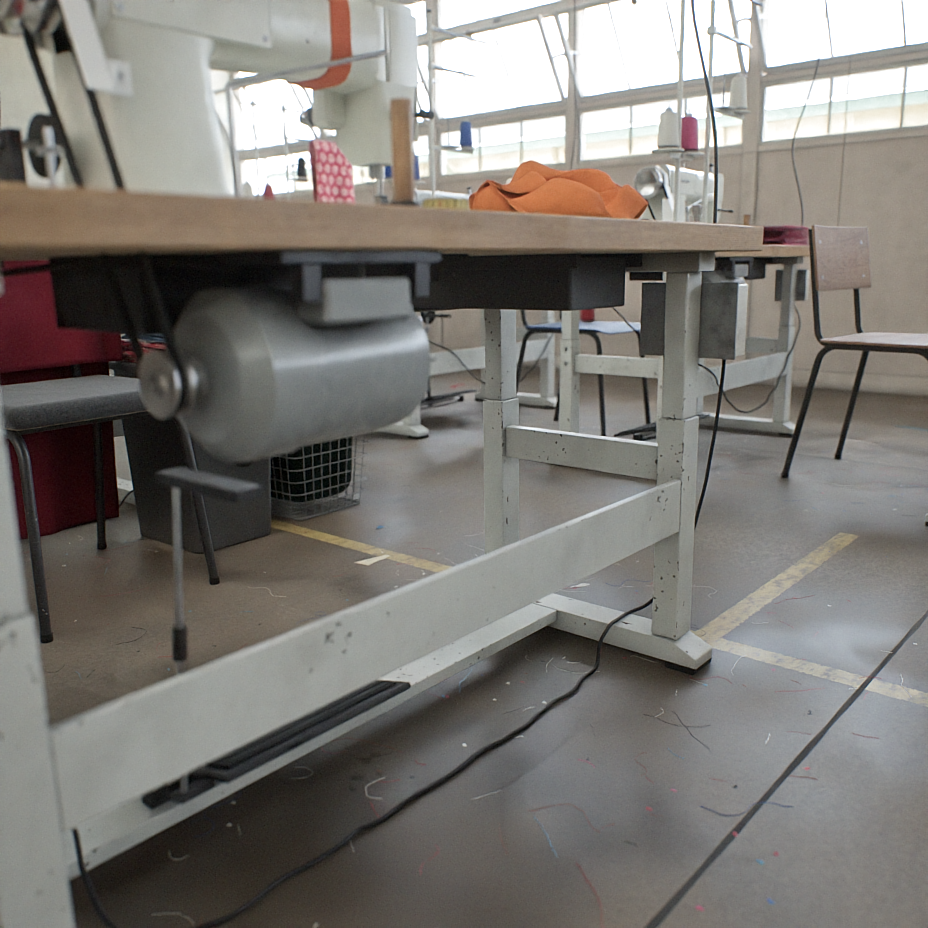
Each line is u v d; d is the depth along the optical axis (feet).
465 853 3.556
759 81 16.086
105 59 2.607
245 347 2.553
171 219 2.166
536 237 3.287
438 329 22.103
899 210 15.033
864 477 9.592
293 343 2.618
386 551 7.359
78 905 3.300
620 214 4.694
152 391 2.542
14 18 2.593
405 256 2.818
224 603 6.270
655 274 10.109
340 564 7.055
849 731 4.429
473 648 5.054
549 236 3.348
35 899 2.338
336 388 2.762
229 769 3.443
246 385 2.558
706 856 3.514
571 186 4.536
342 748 4.350
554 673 5.111
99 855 3.366
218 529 7.430
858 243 9.739
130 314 2.674
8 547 2.180
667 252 4.674
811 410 13.941
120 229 2.071
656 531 4.760
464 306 4.879
